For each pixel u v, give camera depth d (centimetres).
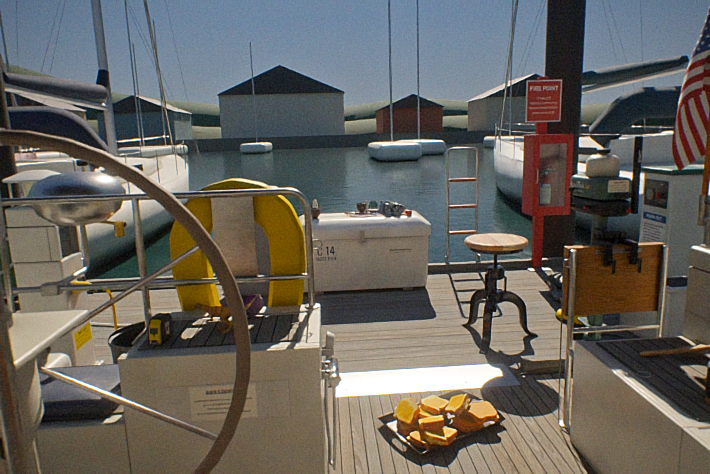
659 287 221.6
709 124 198.7
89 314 105.4
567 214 454.8
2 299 72.2
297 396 160.2
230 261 191.2
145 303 189.1
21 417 75.3
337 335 340.6
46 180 198.0
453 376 277.8
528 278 458.3
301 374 159.0
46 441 156.7
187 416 158.5
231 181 189.6
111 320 382.3
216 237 189.1
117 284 187.4
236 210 187.9
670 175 341.4
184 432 159.5
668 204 344.3
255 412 160.0
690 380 173.9
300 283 197.9
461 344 320.3
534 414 239.1
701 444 139.5
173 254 191.9
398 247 423.8
